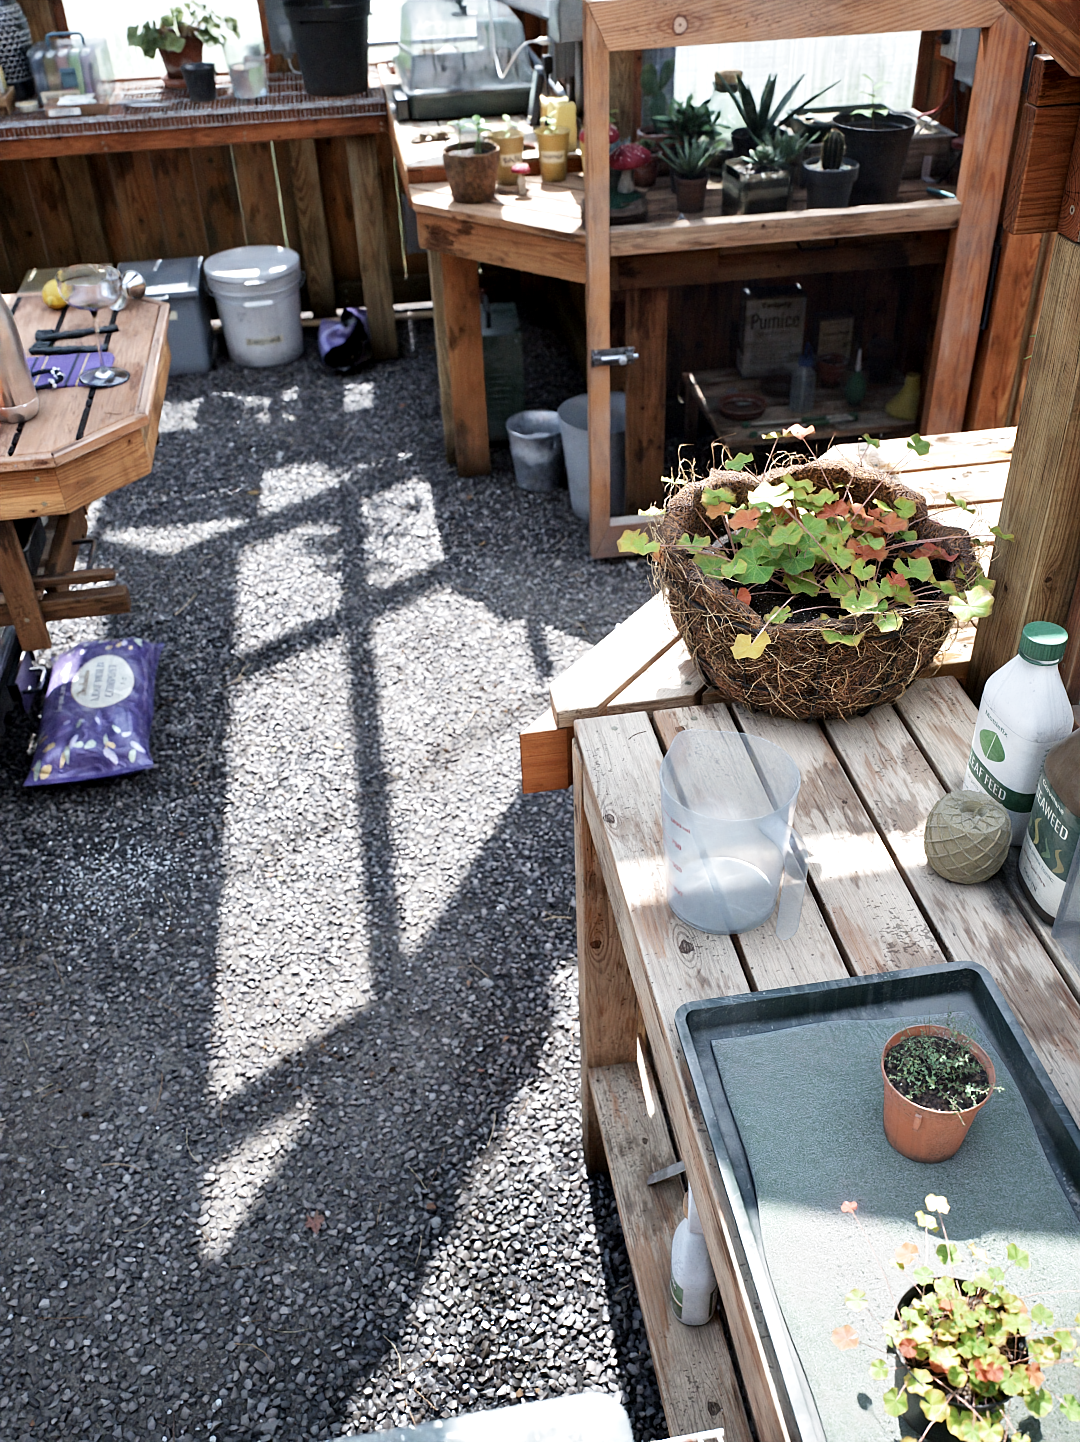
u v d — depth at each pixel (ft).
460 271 10.660
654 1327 4.684
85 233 14.082
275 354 13.926
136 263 13.995
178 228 14.484
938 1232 3.009
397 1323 5.556
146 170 14.076
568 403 10.918
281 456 12.226
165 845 7.963
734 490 4.865
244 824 8.132
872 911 3.857
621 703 4.716
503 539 10.854
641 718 4.636
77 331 7.511
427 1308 5.588
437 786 8.352
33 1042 6.801
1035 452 4.172
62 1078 6.609
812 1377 2.749
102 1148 6.275
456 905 7.514
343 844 7.958
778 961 3.712
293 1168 6.162
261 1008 6.947
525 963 7.133
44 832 8.123
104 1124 6.369
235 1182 6.108
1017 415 10.124
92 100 12.131
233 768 8.577
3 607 6.870
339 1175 6.124
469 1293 5.642
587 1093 5.701
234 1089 6.529
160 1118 6.391
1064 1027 3.498
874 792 4.283
